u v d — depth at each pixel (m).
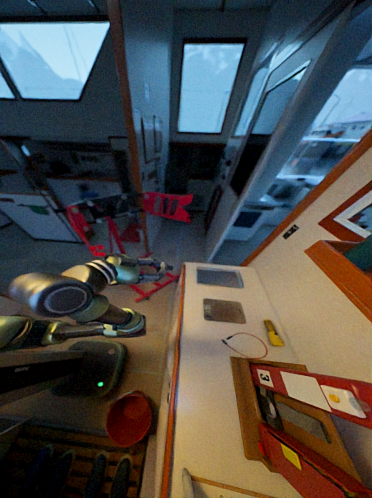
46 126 2.493
